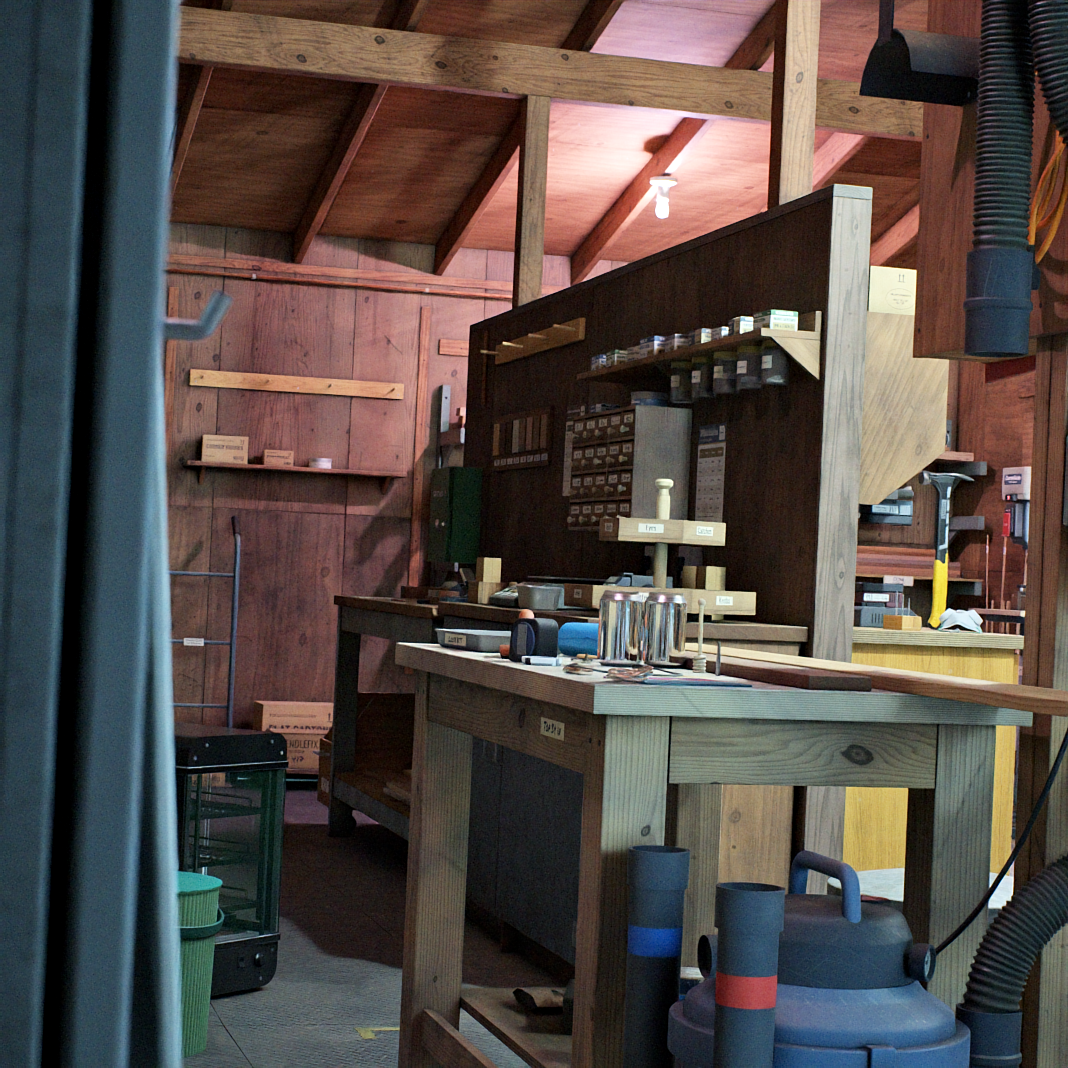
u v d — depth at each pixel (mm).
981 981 2713
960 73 3090
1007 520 9158
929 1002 2618
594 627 3648
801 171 5580
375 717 8206
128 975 489
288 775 10052
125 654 487
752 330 5256
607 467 6274
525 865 5537
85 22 482
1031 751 3034
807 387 5313
